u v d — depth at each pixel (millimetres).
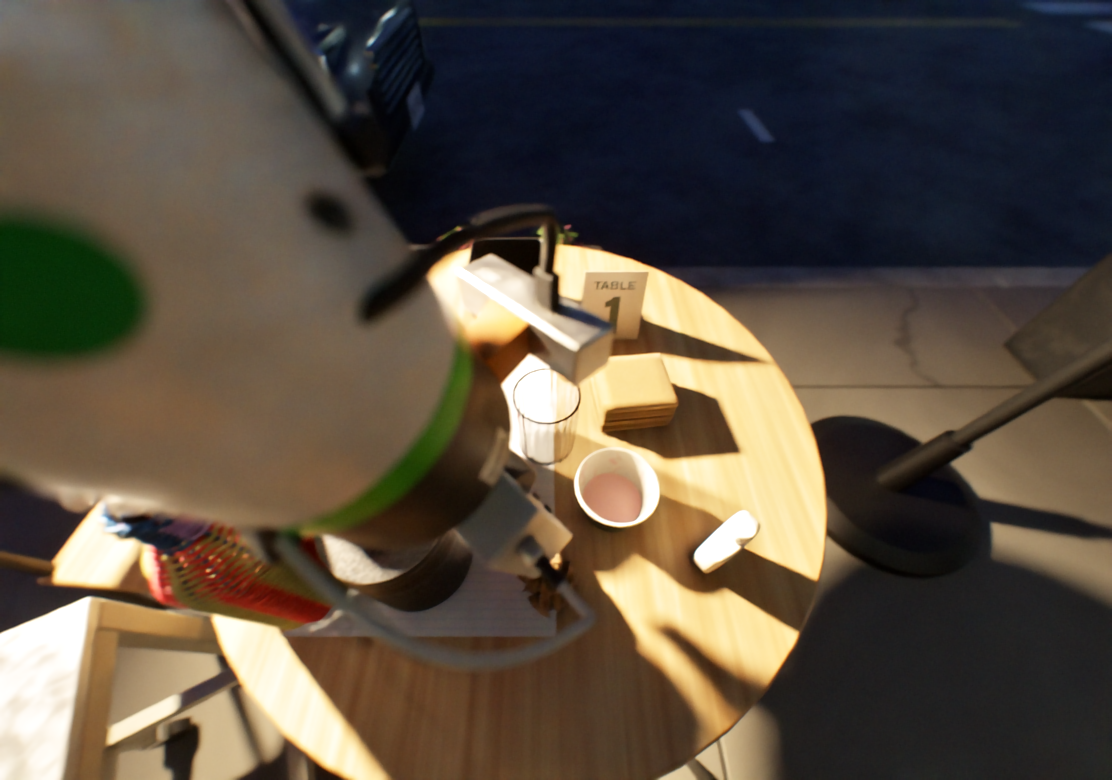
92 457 67
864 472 1162
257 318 70
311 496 102
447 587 339
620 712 315
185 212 58
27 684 395
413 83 2335
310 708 316
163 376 64
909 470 1055
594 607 359
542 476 434
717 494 422
